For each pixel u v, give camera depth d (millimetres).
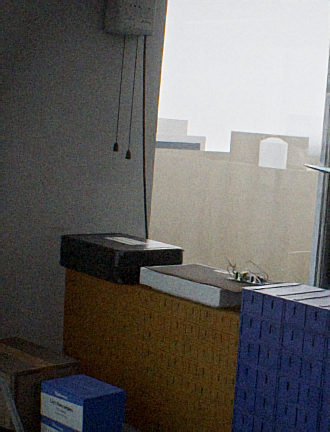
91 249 2220
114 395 1935
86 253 2235
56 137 2381
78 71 2401
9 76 2244
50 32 2315
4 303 2329
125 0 2389
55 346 2470
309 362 1779
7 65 2235
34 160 2339
